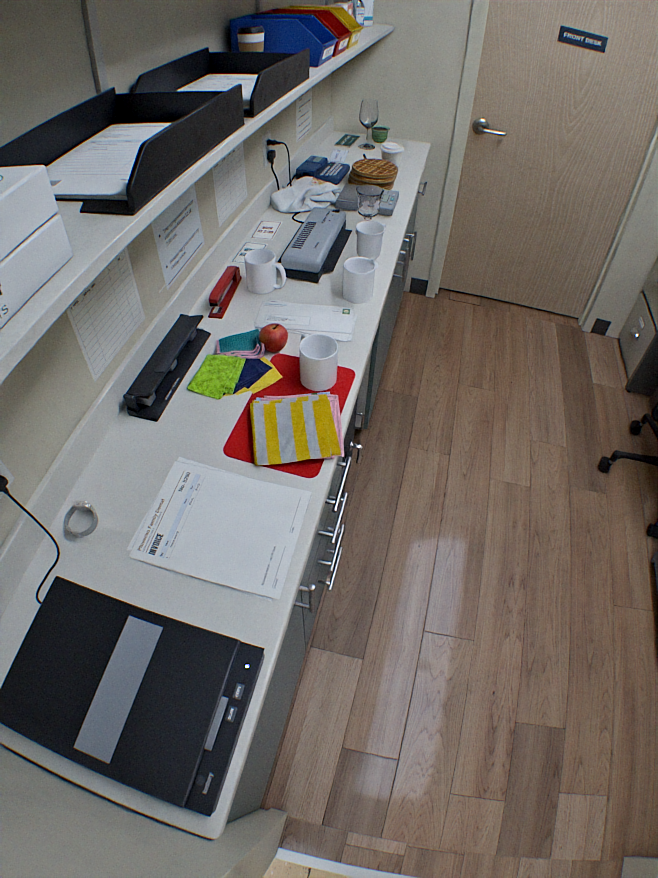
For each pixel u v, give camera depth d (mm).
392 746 1382
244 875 519
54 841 302
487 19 1718
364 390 1882
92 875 263
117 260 923
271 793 1279
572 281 2599
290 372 1122
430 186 2336
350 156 1989
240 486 927
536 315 2776
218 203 1301
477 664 1554
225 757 602
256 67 965
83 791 569
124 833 431
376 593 1717
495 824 1214
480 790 1287
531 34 1714
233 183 1358
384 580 1749
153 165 526
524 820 1216
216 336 1200
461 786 1298
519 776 1308
